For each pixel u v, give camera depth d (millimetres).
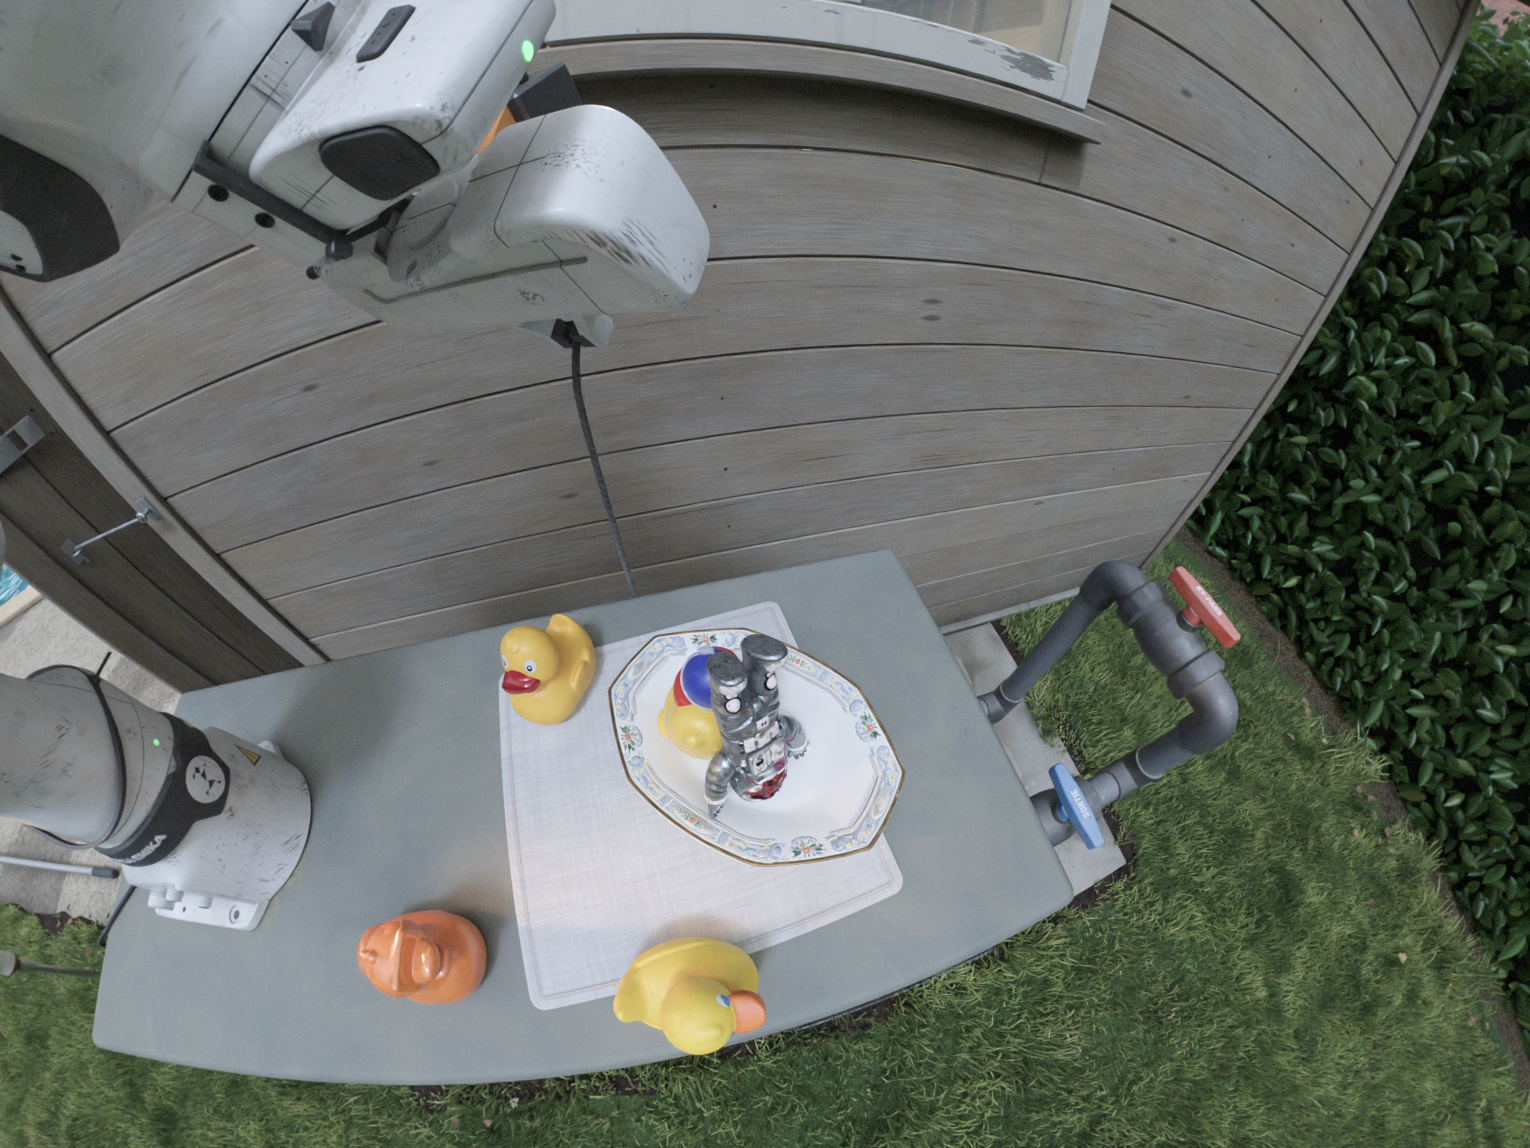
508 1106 571
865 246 484
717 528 782
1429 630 801
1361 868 763
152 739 178
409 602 688
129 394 280
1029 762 1078
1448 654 751
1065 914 834
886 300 546
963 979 751
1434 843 707
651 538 756
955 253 511
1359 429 950
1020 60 314
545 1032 233
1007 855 324
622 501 681
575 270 146
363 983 228
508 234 113
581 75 266
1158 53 313
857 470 770
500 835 319
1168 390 810
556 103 142
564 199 107
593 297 165
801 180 410
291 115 57
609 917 287
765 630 454
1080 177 446
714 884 308
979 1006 738
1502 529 565
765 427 654
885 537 929
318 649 687
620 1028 241
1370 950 630
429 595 692
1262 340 750
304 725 354
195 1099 372
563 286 158
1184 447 995
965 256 517
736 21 263
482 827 322
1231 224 516
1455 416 651
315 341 363
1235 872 853
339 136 62
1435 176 461
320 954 233
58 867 520
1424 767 807
